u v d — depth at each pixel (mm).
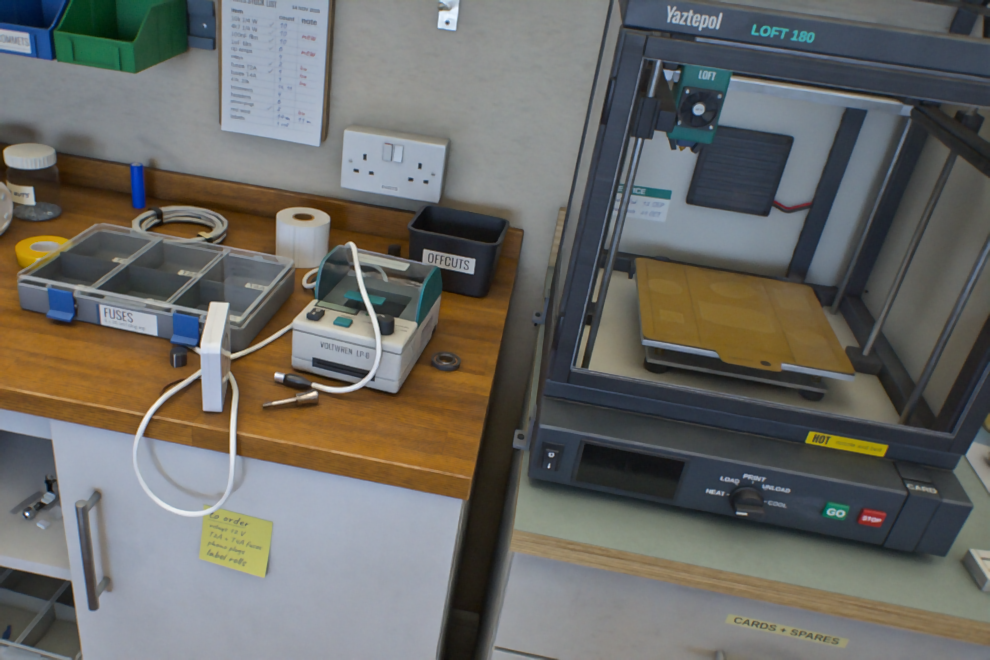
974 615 729
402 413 897
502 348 1380
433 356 992
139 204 1288
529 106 1187
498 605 883
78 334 960
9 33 1079
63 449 896
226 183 1302
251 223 1291
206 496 895
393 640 954
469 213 1196
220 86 1224
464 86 1188
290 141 1269
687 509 811
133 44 1061
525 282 1317
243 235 1249
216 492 890
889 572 765
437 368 983
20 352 916
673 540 770
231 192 1308
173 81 1254
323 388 907
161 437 855
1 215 1141
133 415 847
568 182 1230
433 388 946
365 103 1223
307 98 1209
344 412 886
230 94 1224
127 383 888
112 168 1321
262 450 841
